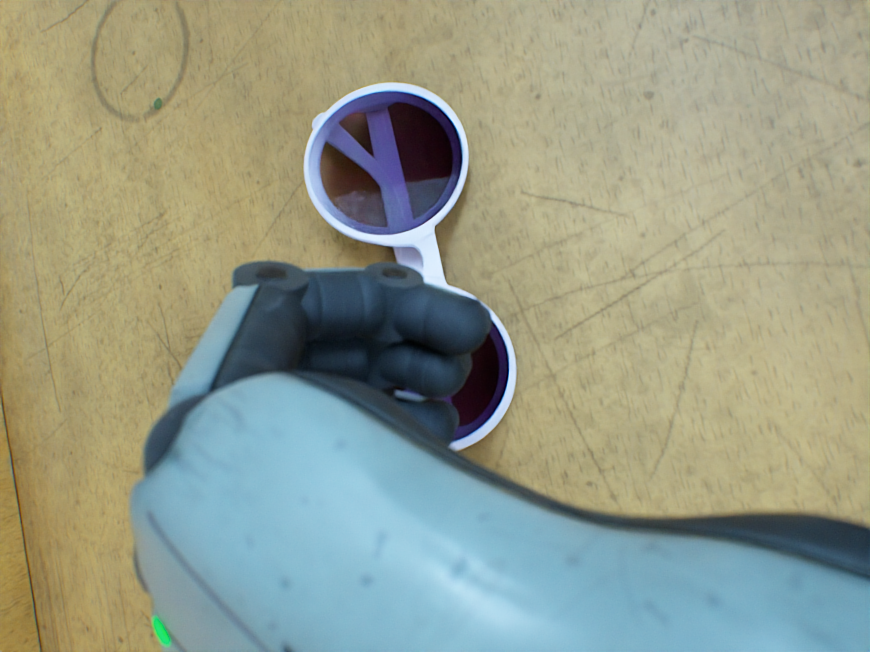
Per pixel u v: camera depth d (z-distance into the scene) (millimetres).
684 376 191
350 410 66
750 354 183
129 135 288
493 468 217
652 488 195
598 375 201
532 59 209
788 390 179
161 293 281
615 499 200
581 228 203
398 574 54
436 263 206
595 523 58
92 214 299
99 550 300
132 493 71
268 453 61
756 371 183
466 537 55
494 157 215
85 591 304
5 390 328
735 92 184
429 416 136
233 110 262
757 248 182
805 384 178
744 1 183
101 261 297
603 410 201
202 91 269
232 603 60
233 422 65
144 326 286
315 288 115
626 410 198
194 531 61
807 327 177
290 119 250
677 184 191
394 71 230
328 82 242
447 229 222
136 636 290
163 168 279
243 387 68
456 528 56
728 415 186
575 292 204
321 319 116
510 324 213
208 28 267
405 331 124
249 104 259
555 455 208
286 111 251
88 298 301
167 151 278
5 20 322
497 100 214
